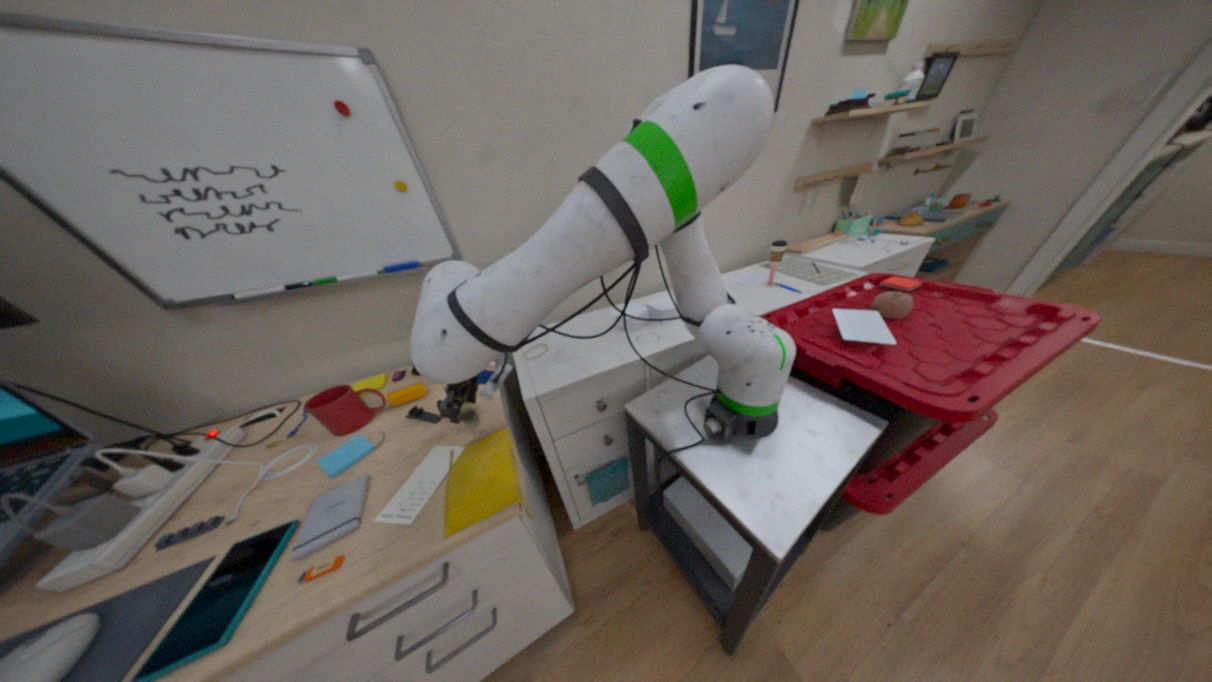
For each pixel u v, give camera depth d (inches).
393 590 18.86
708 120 11.28
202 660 14.90
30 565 19.86
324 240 28.16
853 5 42.78
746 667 31.06
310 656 18.23
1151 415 52.09
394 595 19.11
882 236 60.46
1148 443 48.07
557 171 34.60
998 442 49.79
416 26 25.21
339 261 29.29
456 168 30.31
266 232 26.40
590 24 30.13
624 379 32.72
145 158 22.46
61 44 19.70
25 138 20.55
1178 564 36.07
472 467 22.07
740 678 30.50
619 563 39.56
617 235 12.43
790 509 19.29
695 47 34.94
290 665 17.84
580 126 33.62
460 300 12.97
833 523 37.30
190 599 17.15
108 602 17.54
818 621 33.41
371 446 24.60
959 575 35.96
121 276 24.72
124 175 22.43
